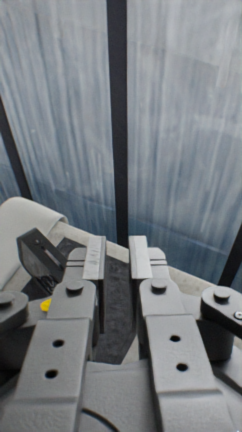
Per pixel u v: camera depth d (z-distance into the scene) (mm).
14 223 621
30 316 106
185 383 73
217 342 110
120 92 842
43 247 520
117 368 85
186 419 62
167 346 82
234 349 119
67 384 71
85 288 111
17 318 100
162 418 62
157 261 139
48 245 523
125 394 77
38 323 87
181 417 63
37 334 84
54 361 76
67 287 108
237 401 77
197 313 111
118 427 70
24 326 102
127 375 82
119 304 554
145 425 71
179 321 90
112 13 713
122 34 737
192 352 81
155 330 87
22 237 528
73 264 134
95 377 81
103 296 121
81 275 127
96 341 117
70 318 90
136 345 523
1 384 102
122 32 734
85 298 106
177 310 103
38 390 70
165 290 112
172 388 71
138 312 116
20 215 631
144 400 76
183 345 83
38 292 555
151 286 113
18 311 100
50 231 627
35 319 105
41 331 85
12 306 101
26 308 103
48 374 75
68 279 125
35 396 68
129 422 71
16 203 645
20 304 102
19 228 618
